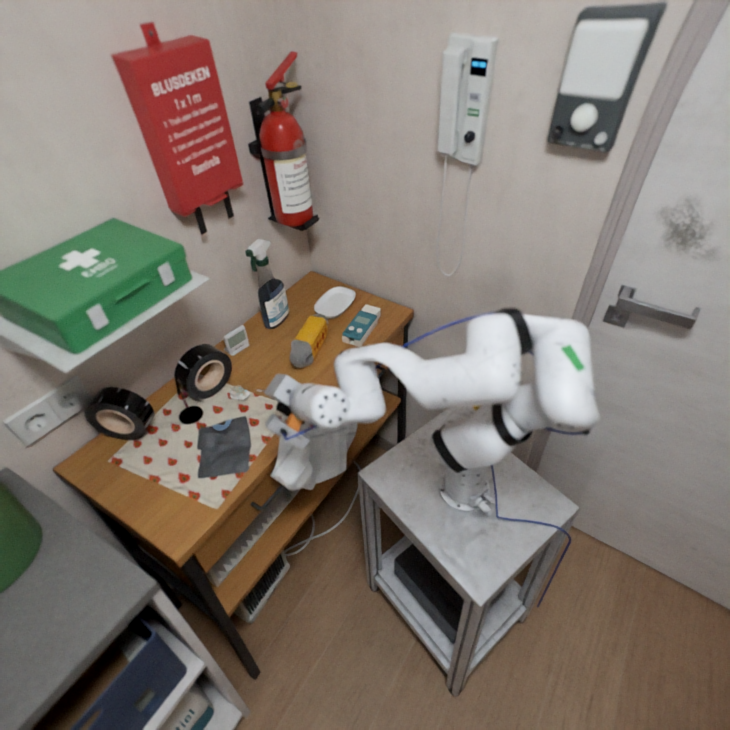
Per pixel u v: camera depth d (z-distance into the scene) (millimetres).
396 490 1265
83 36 938
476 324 793
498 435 896
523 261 1255
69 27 921
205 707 1444
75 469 1168
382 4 1088
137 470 1158
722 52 926
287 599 1773
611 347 1359
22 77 891
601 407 1500
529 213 1172
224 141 1178
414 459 1328
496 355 759
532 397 874
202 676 1574
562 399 758
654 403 1392
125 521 1071
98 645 852
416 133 1212
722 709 1575
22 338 927
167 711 1144
